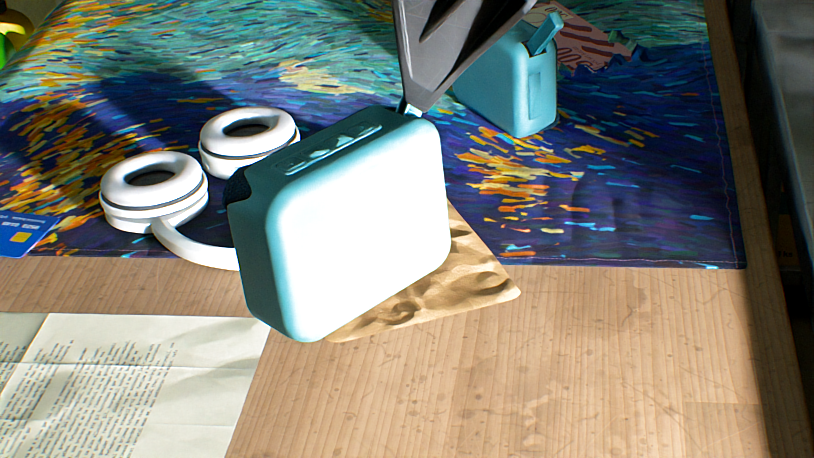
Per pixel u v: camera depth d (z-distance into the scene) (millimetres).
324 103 1092
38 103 1117
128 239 927
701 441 719
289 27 1231
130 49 1207
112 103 1113
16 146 1054
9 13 2360
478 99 1042
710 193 937
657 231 898
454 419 746
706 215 912
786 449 711
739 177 956
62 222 952
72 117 1095
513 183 964
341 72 1141
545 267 871
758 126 1258
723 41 1155
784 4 1163
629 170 971
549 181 963
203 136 989
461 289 851
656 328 808
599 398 754
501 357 792
